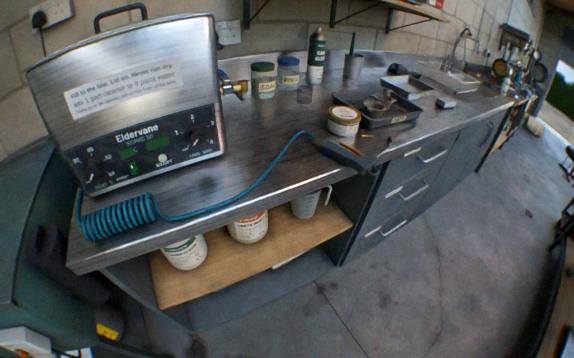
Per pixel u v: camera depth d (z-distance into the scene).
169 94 0.340
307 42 0.897
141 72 0.292
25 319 0.188
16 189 0.327
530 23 2.161
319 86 0.836
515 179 1.919
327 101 0.732
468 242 1.337
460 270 1.179
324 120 0.631
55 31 0.385
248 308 0.941
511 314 0.878
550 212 1.520
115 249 0.305
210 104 0.390
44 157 0.425
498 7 1.382
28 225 0.283
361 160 0.467
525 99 1.525
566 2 1.460
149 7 0.528
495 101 1.081
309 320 1.010
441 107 0.801
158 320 0.931
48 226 0.298
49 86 0.211
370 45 1.059
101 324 0.588
